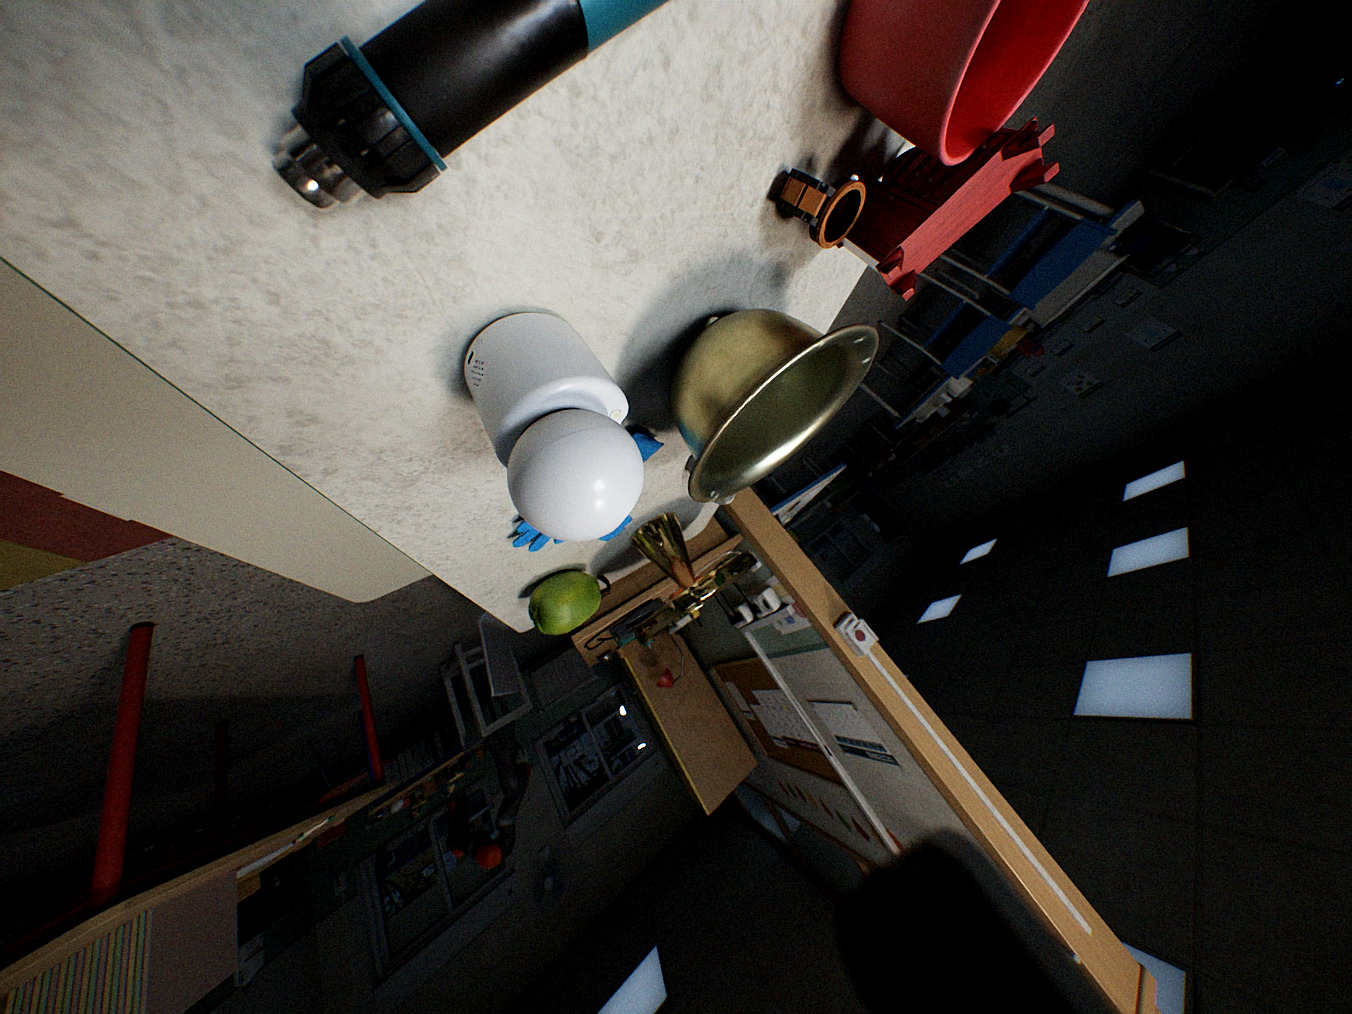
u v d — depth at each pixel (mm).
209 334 133
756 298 335
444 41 96
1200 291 3538
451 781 2248
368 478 236
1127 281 3939
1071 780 1673
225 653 1119
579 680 4470
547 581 574
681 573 672
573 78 139
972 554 5514
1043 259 1503
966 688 2865
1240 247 3231
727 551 1267
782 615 1173
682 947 2317
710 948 2177
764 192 242
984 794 813
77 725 965
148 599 808
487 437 274
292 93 102
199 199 107
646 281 246
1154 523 2957
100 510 608
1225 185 2956
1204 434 3587
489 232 167
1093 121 1790
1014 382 5303
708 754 1979
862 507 7960
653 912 2841
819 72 194
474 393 195
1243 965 894
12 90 76
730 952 2056
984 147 192
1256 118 2866
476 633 2486
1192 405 3868
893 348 2999
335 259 140
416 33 93
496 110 115
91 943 615
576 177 170
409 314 174
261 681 1372
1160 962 996
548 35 105
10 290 216
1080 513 4124
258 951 2236
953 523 6957
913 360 3868
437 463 263
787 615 1146
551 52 110
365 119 96
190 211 108
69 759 1051
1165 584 2311
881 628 5480
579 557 622
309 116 94
